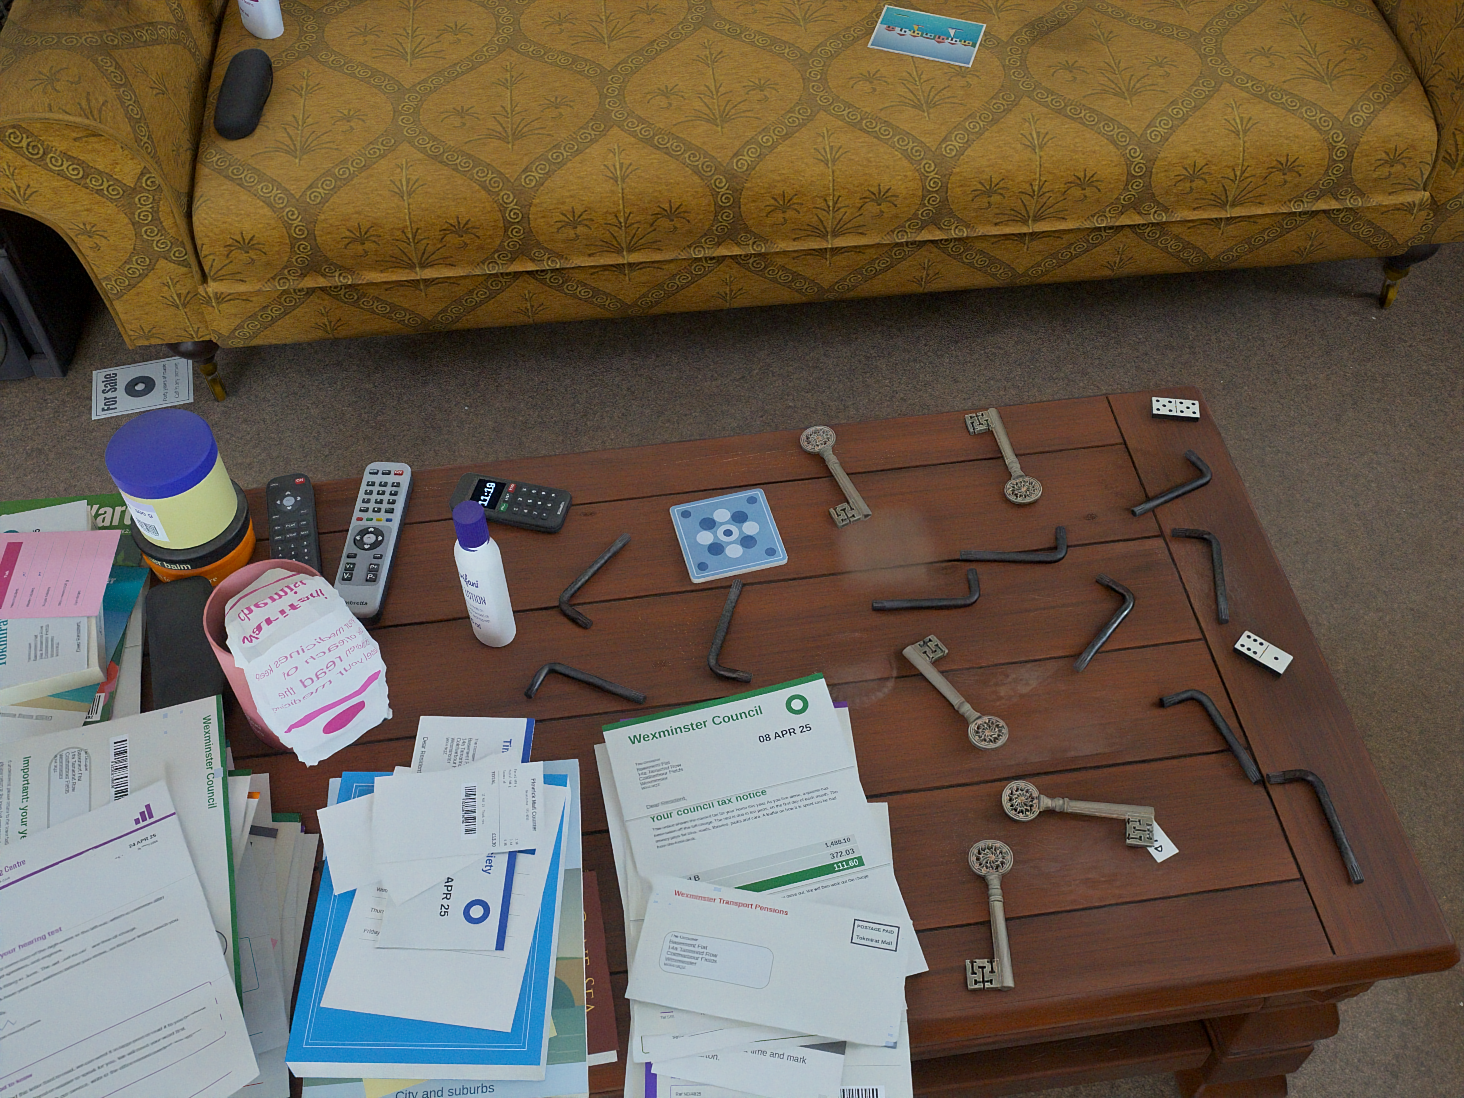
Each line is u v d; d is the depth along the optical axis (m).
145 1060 1.150
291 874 1.298
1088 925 1.269
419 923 1.181
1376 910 1.275
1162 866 1.302
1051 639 1.451
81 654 1.396
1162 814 1.333
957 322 2.372
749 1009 1.209
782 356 2.329
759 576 1.501
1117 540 1.527
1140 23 2.177
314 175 1.976
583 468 1.592
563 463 1.596
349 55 2.129
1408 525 2.110
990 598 1.482
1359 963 1.252
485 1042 1.125
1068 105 2.047
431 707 1.410
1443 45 2.048
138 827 1.274
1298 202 2.102
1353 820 1.328
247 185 1.967
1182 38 2.142
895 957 1.235
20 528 1.490
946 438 1.613
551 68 2.107
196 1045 1.155
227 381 2.307
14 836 1.273
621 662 1.439
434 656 1.446
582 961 1.201
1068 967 1.247
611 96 2.061
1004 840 1.319
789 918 1.256
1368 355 2.318
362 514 1.527
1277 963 1.247
